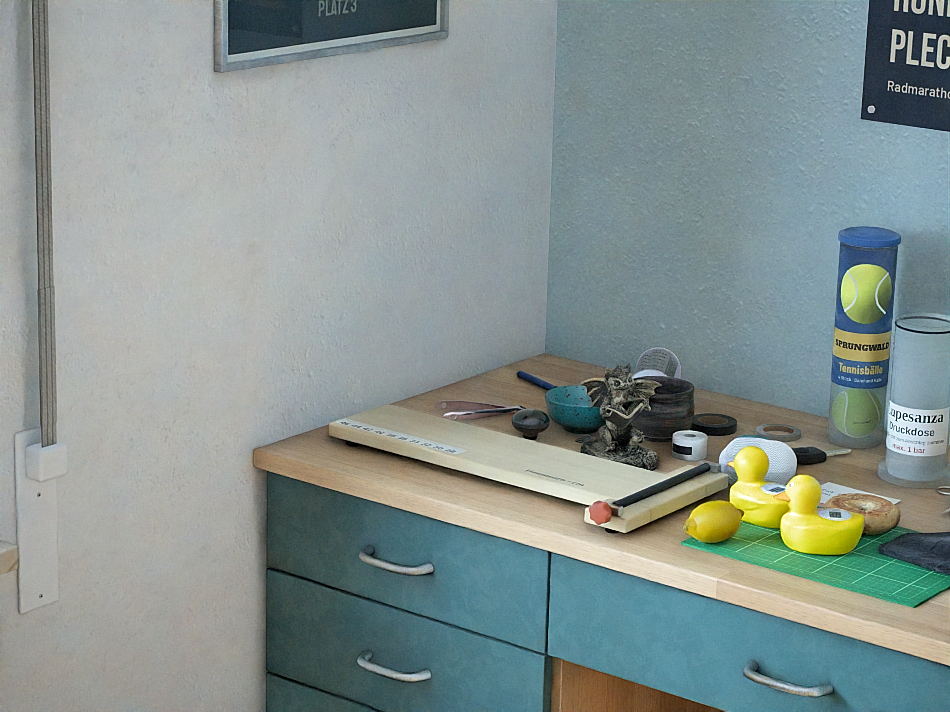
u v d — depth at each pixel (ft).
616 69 11.261
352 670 10.143
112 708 9.845
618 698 9.920
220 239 9.841
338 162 10.341
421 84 10.693
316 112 10.168
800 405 11.004
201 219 9.731
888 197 10.523
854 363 10.311
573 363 11.609
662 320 11.379
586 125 11.427
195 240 9.725
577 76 11.404
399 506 9.747
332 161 10.308
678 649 9.078
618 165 11.360
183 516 9.972
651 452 10.074
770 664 8.835
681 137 11.115
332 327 10.512
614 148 11.355
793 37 10.656
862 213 10.616
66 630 9.550
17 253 8.978
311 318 10.389
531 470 9.743
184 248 9.683
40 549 9.317
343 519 10.006
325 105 10.206
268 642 10.419
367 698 10.122
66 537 9.455
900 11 10.293
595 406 10.150
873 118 10.470
